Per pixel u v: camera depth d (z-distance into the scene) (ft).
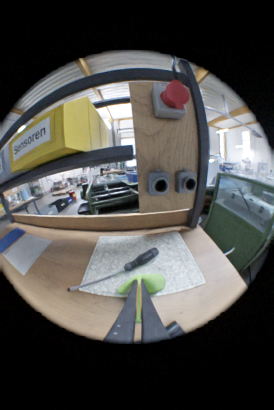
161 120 0.730
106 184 7.227
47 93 6.669
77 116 0.301
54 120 0.217
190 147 0.816
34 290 0.337
